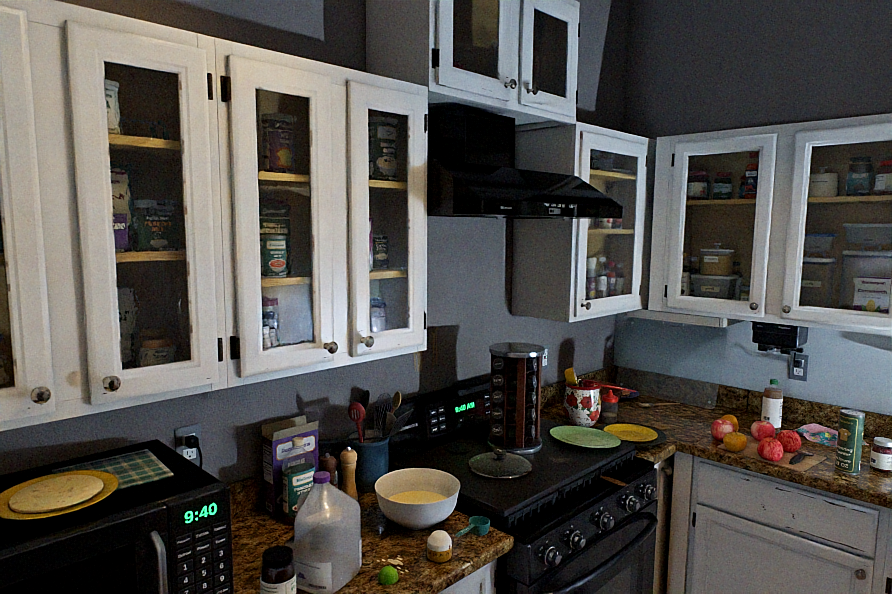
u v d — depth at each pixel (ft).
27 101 3.421
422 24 5.641
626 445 7.119
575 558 5.820
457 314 7.602
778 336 7.865
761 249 7.753
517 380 6.741
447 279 7.415
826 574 6.722
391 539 5.257
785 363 8.636
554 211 6.078
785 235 7.601
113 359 3.866
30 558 3.221
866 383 7.970
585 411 7.933
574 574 5.835
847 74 7.836
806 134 7.294
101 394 3.836
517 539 5.350
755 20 8.541
